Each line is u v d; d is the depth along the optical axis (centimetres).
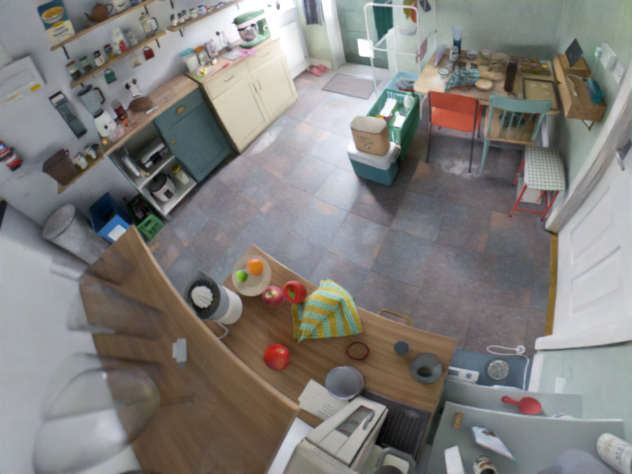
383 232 148.6
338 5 326.9
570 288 85.9
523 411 24.4
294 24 311.6
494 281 113.3
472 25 257.1
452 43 273.4
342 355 35.7
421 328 88.3
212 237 118.7
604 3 122.5
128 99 118.1
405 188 183.5
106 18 92.4
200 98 161.9
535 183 132.3
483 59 221.3
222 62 190.7
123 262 17.7
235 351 27.4
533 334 76.8
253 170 186.2
